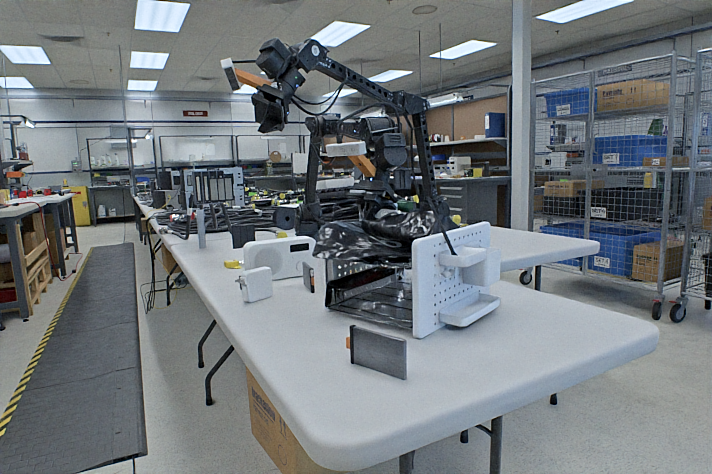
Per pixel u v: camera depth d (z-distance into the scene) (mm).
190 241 2195
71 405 2074
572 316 958
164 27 5927
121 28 5877
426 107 1431
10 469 1600
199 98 10712
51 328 3163
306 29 6361
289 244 1371
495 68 9370
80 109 9787
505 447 1687
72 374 2407
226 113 11318
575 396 2031
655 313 2891
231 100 11075
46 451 1714
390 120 1085
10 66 7413
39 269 3988
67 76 8474
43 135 9513
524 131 5118
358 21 6088
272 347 851
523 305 1046
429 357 784
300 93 11871
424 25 6353
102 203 10244
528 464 1582
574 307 1017
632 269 3175
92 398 2138
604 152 3267
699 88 2639
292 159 9864
